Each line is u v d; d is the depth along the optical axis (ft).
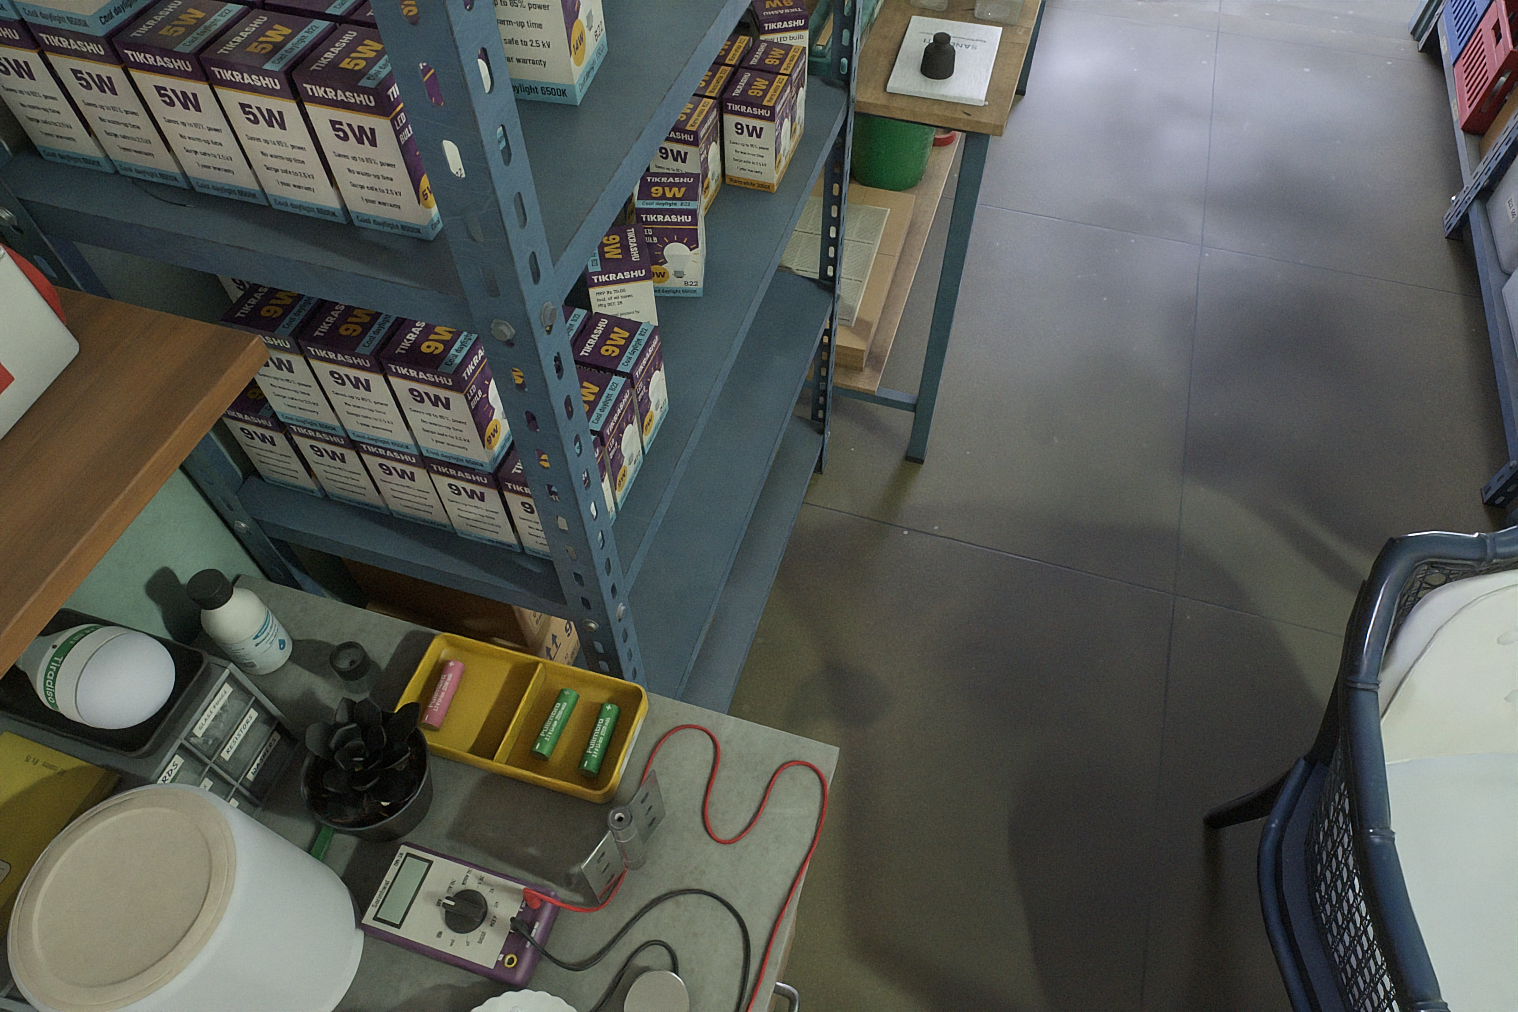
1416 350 7.292
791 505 5.985
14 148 2.207
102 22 1.820
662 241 3.419
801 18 4.065
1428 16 9.595
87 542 1.781
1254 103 9.167
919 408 6.246
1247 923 4.948
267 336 2.451
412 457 2.720
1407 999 3.018
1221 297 7.630
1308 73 9.461
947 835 5.209
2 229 2.177
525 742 2.877
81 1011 1.842
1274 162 8.636
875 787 5.361
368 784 2.485
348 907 2.474
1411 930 3.084
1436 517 6.407
